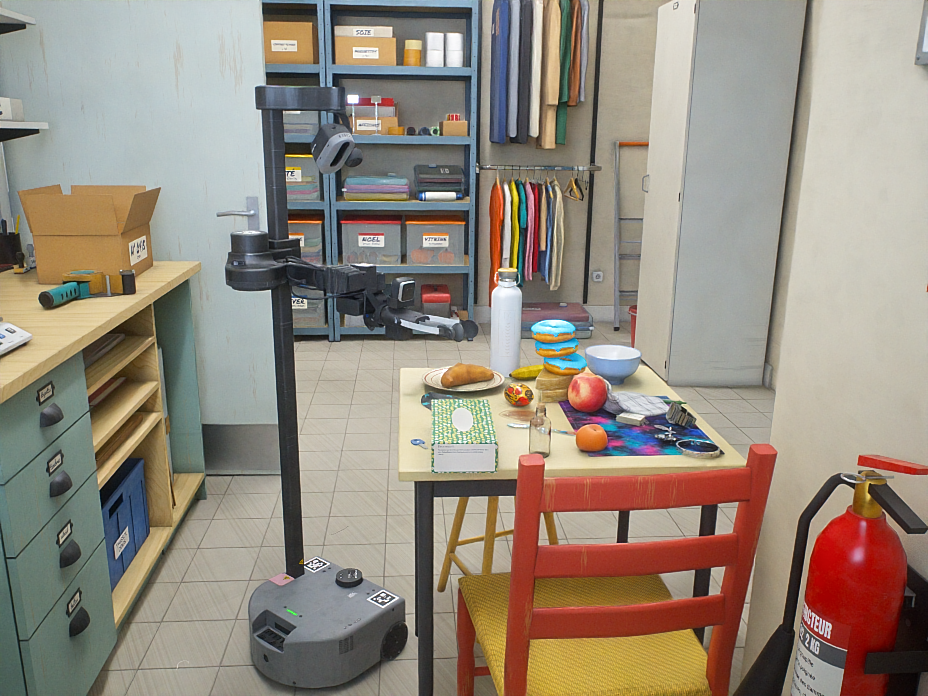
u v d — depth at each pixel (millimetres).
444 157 5427
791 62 3926
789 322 1368
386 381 4359
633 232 5663
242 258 1787
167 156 2798
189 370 2796
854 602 973
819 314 1269
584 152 5487
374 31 4713
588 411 1675
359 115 5082
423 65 5258
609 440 1541
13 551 1455
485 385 1857
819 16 3785
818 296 1272
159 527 2497
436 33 4741
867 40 1132
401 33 5196
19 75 2708
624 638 1412
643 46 5329
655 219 4460
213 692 1925
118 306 2008
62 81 2719
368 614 1970
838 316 1214
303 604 2008
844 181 1194
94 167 2799
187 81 2735
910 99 1037
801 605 1335
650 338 4568
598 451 1487
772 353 4298
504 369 1927
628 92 5402
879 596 964
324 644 1879
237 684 1954
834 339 1225
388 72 4747
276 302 1931
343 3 4627
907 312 1047
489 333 5442
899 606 982
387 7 4957
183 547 2594
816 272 1277
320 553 2567
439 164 5437
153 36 2692
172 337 2760
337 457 3329
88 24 2674
